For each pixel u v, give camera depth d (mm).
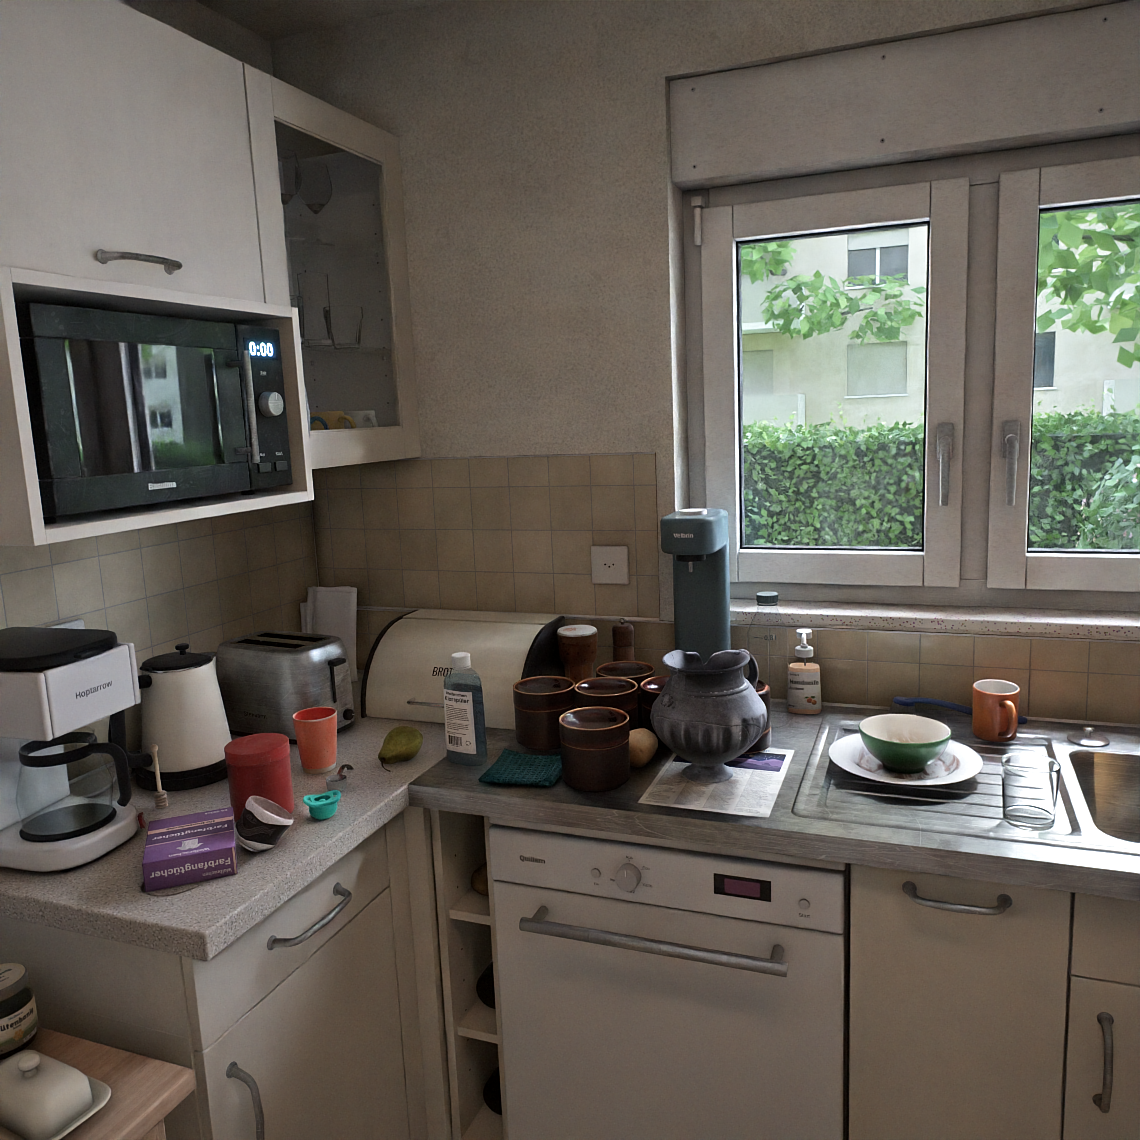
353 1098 1548
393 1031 1662
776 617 1959
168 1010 1230
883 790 1516
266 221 1678
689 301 2029
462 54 2009
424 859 1678
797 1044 1461
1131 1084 1301
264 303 1574
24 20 1228
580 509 2072
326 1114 1479
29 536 1178
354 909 1541
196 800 1586
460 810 1585
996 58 1674
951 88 1707
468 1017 1779
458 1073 1765
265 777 1469
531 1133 1678
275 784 1480
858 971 1418
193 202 1513
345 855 1515
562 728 1553
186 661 1646
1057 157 1740
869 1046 1431
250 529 2123
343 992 1516
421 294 2137
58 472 1216
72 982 1291
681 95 1880
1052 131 1662
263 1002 1332
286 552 2244
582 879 1548
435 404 2171
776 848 1391
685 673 1522
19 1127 1058
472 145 2034
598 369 2014
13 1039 1200
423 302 2139
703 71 1847
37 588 1619
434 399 2170
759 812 1443
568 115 1947
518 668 1883
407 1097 1713
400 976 1681
